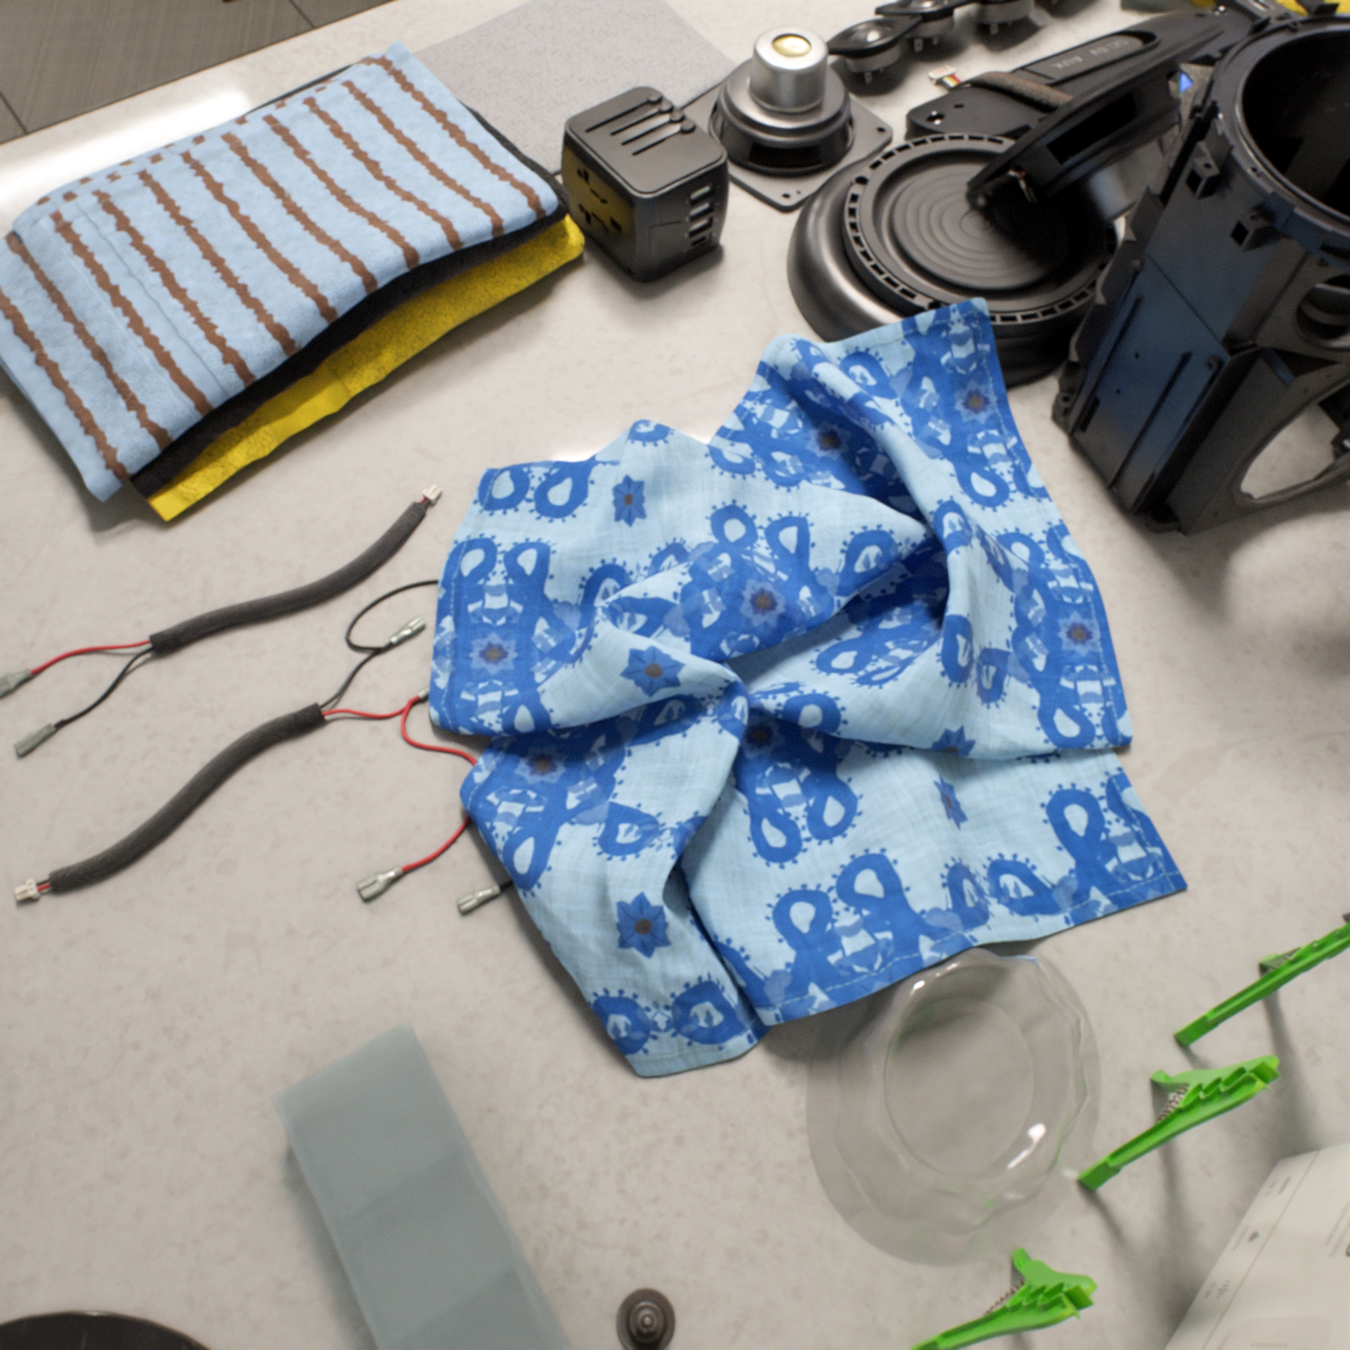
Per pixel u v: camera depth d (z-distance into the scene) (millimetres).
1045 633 462
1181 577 483
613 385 522
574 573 459
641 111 533
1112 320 463
